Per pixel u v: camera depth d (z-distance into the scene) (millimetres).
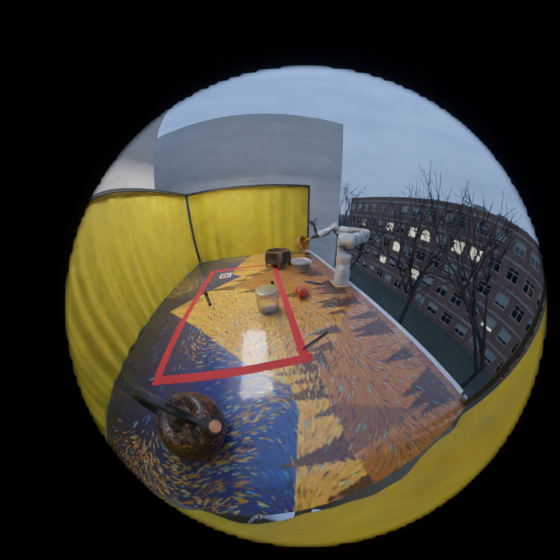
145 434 219
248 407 367
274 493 192
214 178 1453
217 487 177
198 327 629
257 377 450
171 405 180
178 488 131
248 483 204
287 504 170
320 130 1391
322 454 274
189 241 1248
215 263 1424
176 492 115
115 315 391
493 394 185
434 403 347
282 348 556
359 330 643
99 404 162
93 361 216
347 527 66
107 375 278
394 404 369
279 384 435
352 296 888
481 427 120
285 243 1698
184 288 962
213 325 646
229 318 693
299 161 1626
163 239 805
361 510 113
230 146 1264
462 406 310
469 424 187
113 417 191
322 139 1484
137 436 198
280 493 193
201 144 1106
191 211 1179
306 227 1658
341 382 443
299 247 1389
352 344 576
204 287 968
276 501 175
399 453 252
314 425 336
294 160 1603
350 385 433
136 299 548
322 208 2103
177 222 997
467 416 243
